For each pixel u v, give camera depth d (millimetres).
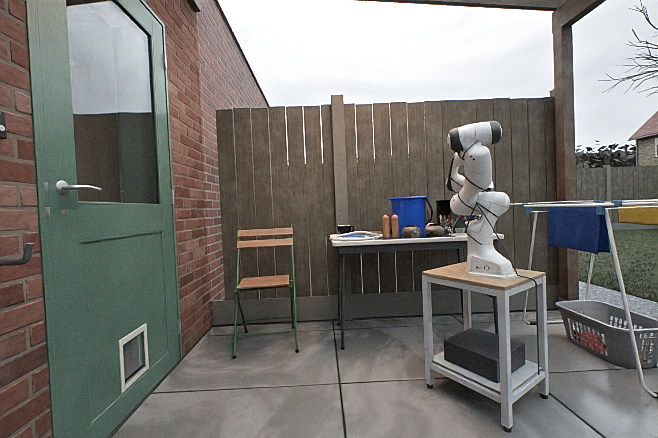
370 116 2497
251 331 2340
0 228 878
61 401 1052
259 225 2501
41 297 998
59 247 1074
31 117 990
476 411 1336
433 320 2405
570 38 2365
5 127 889
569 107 2376
